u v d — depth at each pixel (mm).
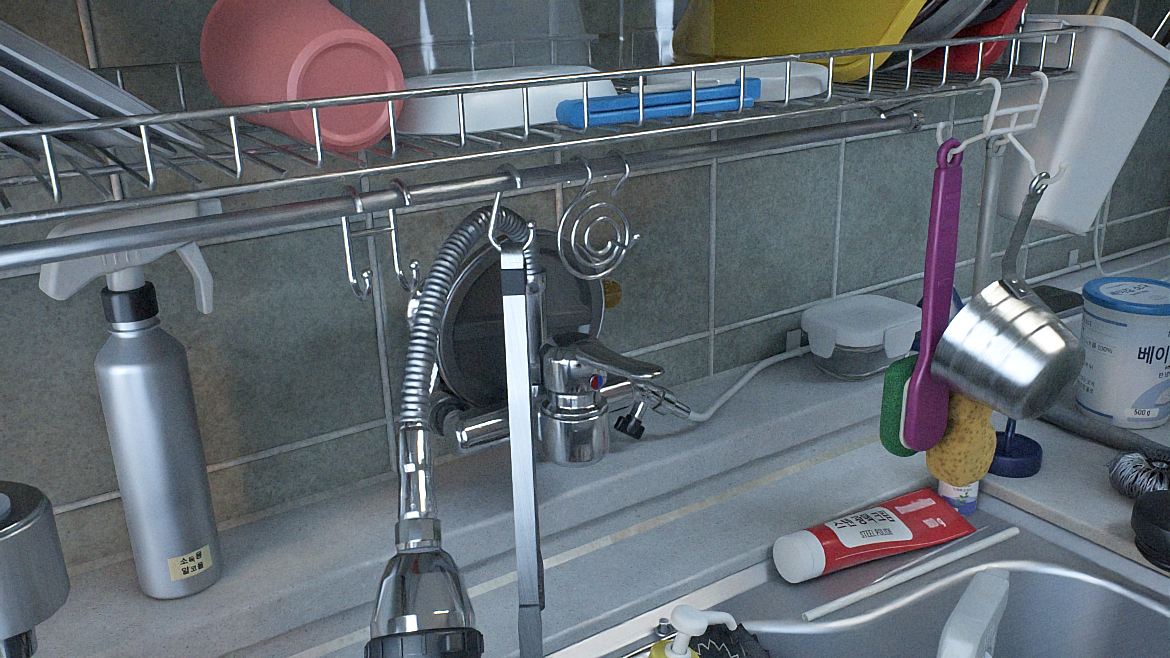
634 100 495
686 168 875
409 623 527
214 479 712
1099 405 979
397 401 777
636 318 887
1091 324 969
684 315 918
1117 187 1265
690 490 846
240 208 671
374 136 450
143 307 589
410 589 537
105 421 610
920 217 1066
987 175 695
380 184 722
